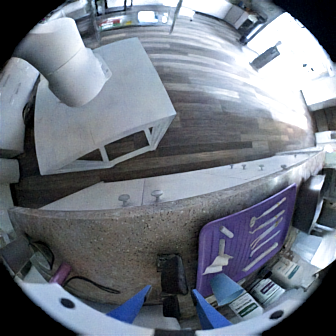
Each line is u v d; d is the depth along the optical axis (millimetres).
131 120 261
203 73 1155
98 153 960
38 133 202
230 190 199
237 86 1258
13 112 382
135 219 149
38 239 105
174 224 159
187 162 1116
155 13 768
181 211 161
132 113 261
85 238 133
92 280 128
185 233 162
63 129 224
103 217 143
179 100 1097
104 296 129
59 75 113
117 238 143
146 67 264
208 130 1157
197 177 629
